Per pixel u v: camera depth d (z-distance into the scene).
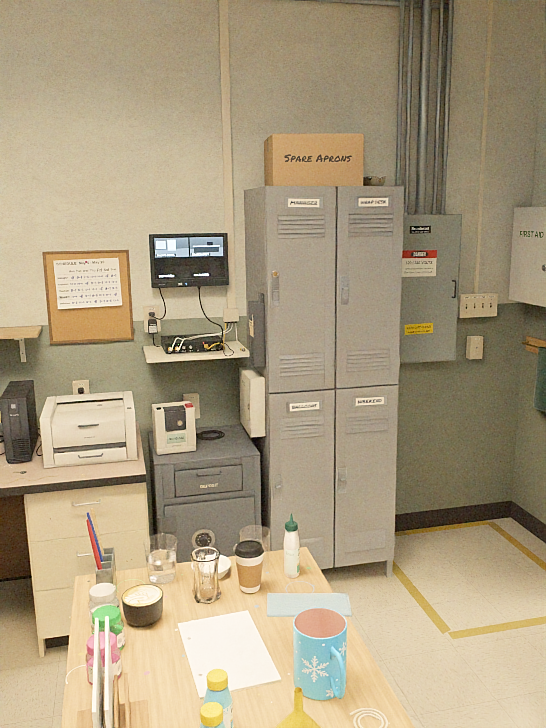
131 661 1.285
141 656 1.299
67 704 1.174
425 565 3.306
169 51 2.904
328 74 3.079
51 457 2.601
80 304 3.013
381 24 3.088
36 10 2.756
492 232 3.431
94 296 3.030
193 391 3.240
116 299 3.051
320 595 1.495
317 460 2.964
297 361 2.846
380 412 2.988
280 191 2.683
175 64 2.920
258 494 2.928
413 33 3.130
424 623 2.839
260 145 3.074
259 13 2.957
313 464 2.964
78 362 3.086
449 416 3.594
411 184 3.279
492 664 2.576
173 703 1.173
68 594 2.604
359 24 3.065
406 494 3.632
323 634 1.249
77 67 2.834
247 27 2.957
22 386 2.785
